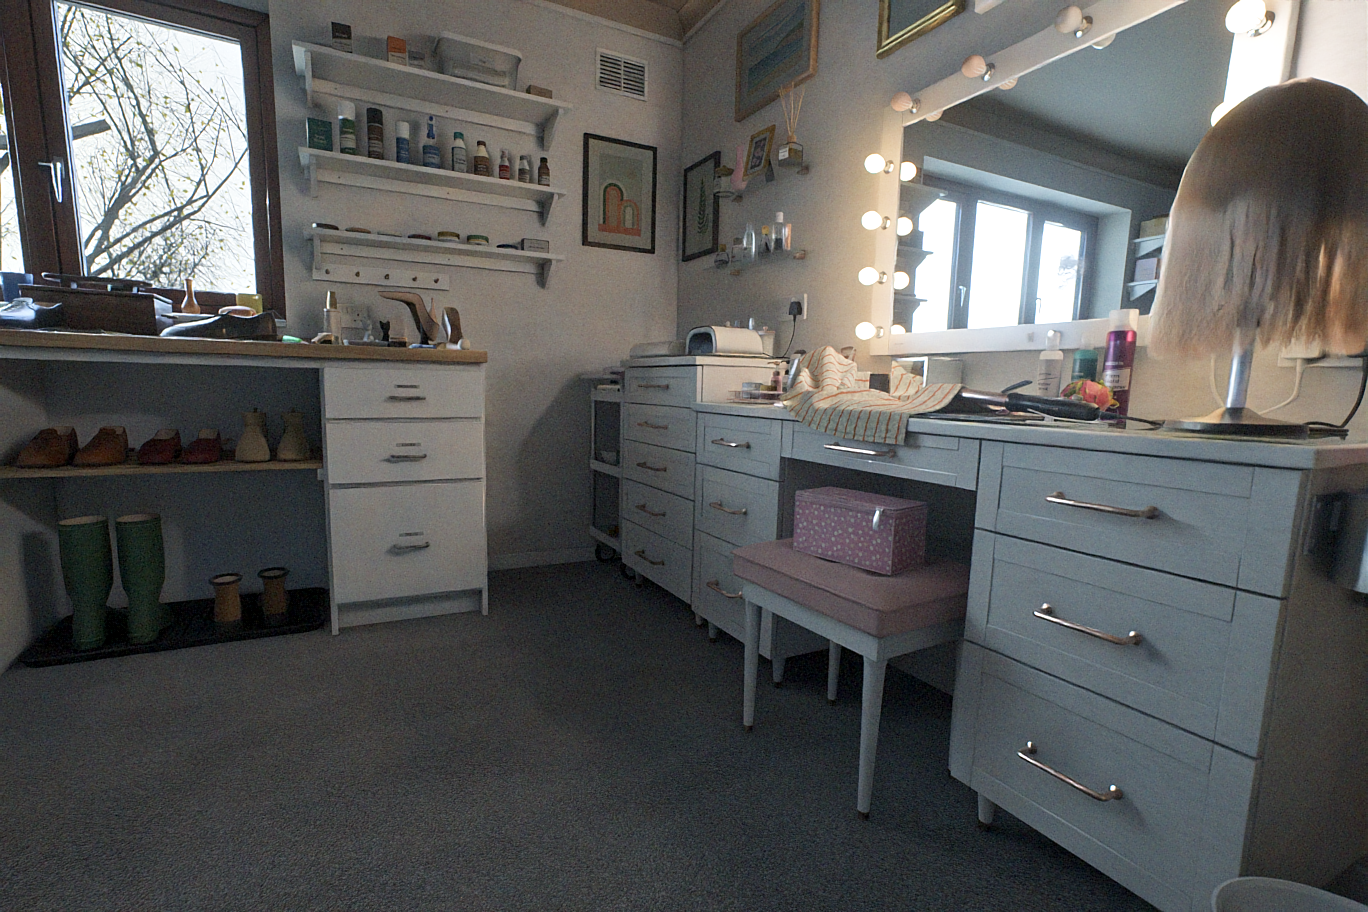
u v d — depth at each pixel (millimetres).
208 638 1909
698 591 2006
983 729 1125
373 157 2278
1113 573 922
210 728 1472
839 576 1225
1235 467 792
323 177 2299
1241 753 805
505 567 2801
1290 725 815
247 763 1343
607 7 2677
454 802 1236
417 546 2057
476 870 1064
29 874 1041
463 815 1200
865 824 1201
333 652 1900
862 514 1259
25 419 1901
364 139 2360
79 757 1353
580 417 2885
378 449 2002
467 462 2132
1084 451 951
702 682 1775
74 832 1135
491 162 2572
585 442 2911
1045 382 1373
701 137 2773
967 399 1275
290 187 2276
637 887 1037
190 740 1422
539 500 2848
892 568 1223
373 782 1291
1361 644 891
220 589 1969
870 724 1178
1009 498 1066
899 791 1303
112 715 1520
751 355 2089
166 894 1003
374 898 1001
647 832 1167
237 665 1796
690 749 1442
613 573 2781
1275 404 1116
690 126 2851
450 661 1864
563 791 1280
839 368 1777
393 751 1401
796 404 1539
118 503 2147
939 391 1314
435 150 2363
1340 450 744
